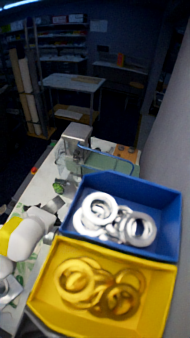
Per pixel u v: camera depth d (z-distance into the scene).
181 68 0.457
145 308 0.177
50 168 1.003
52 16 2.241
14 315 0.471
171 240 0.206
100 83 1.984
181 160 0.337
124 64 2.902
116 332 0.143
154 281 0.198
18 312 0.484
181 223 0.216
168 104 0.601
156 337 0.111
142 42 2.464
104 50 2.673
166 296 0.146
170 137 0.478
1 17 2.439
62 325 0.127
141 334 0.141
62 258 0.237
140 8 1.853
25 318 0.159
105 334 0.131
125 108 3.046
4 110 1.591
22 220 0.350
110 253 0.176
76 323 0.146
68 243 0.233
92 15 2.235
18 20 2.520
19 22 2.412
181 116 0.399
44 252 0.684
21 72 1.526
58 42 2.953
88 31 2.583
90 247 0.180
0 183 1.875
